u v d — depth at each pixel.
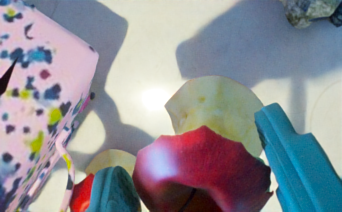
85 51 0.182
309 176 0.072
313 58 0.231
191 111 0.139
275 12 0.225
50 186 0.277
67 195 0.177
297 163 0.078
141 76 0.246
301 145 0.082
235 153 0.097
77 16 0.239
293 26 0.220
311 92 0.237
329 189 0.066
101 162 0.246
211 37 0.234
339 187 0.065
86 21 0.239
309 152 0.079
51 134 0.172
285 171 0.079
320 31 0.225
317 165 0.074
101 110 0.255
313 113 0.241
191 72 0.242
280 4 0.224
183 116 0.142
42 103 0.162
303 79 0.235
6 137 0.149
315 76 0.234
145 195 0.114
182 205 0.116
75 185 0.204
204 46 0.236
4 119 0.152
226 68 0.239
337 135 0.243
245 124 0.137
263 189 0.100
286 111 0.242
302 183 0.072
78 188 0.201
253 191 0.099
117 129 0.258
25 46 0.171
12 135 0.151
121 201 0.113
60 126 0.180
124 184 0.121
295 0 0.210
